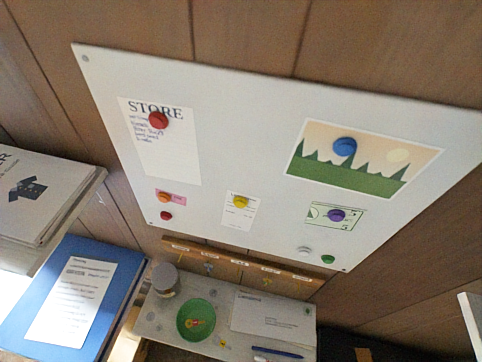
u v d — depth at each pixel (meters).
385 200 0.344
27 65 0.315
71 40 0.275
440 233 0.377
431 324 0.662
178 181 0.423
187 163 0.381
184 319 0.708
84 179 0.401
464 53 0.202
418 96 0.236
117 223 0.633
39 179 0.394
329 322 0.864
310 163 0.324
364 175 0.318
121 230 0.663
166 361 1.444
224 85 0.268
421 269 0.466
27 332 0.604
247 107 0.282
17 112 0.390
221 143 0.333
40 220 0.350
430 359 0.805
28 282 0.718
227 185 0.400
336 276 0.573
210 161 0.366
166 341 0.680
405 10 0.191
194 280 0.784
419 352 0.889
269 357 0.670
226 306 0.742
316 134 0.288
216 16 0.224
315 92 0.251
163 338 0.684
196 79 0.270
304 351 0.682
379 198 0.343
